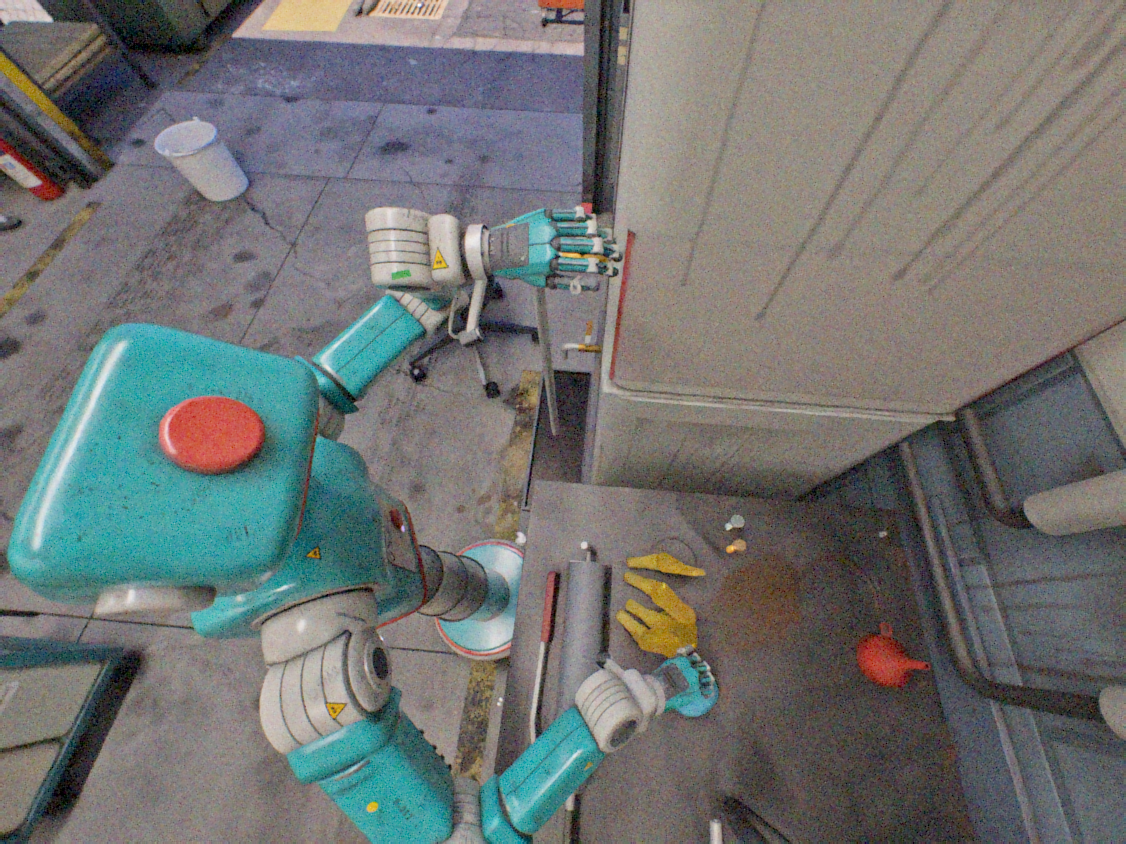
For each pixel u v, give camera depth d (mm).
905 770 585
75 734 1211
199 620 343
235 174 2391
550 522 732
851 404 584
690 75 255
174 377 228
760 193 317
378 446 1763
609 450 830
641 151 311
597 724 433
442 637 1381
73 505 185
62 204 2406
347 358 489
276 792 1266
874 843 551
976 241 338
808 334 458
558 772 419
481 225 336
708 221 342
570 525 730
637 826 556
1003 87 245
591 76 1743
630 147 321
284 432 254
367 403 1853
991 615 577
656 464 867
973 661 573
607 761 586
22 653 1081
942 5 216
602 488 760
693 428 697
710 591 685
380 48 3203
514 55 3172
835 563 705
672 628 643
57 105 2446
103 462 197
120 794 1261
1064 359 512
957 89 248
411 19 3409
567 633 610
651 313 449
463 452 1754
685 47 244
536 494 754
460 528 1616
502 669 1411
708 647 649
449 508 1650
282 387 263
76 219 2351
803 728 605
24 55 2503
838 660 643
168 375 226
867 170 295
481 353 1974
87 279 2158
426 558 739
